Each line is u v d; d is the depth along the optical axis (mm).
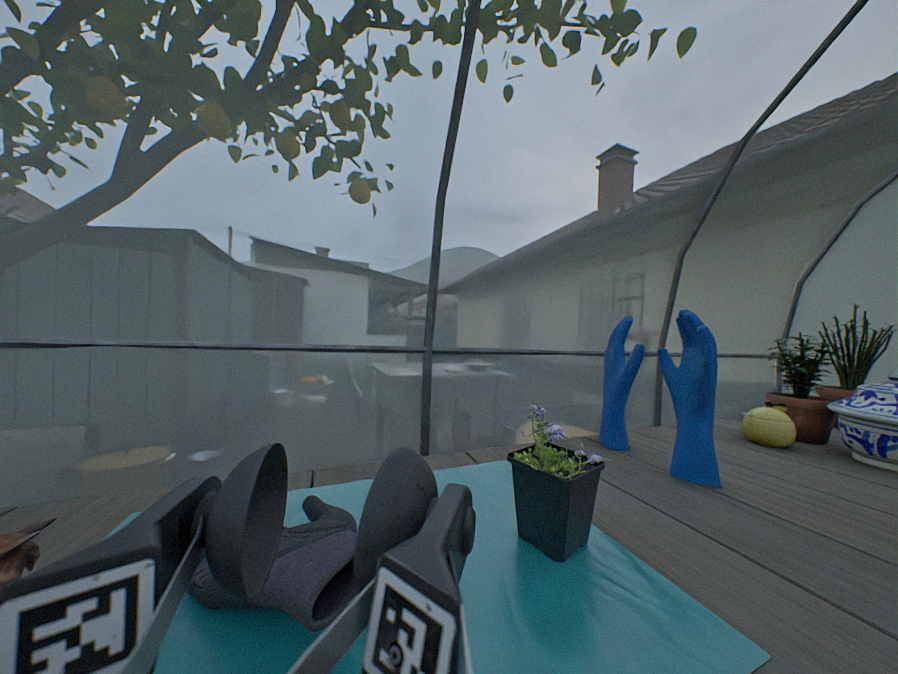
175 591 60
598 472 359
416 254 723
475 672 219
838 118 920
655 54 679
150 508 69
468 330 813
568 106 693
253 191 570
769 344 1433
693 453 538
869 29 756
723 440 793
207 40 469
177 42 461
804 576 323
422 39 563
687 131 825
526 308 855
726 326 1248
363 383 711
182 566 63
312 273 638
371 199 658
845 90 860
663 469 595
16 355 490
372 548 71
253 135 542
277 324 625
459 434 813
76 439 518
